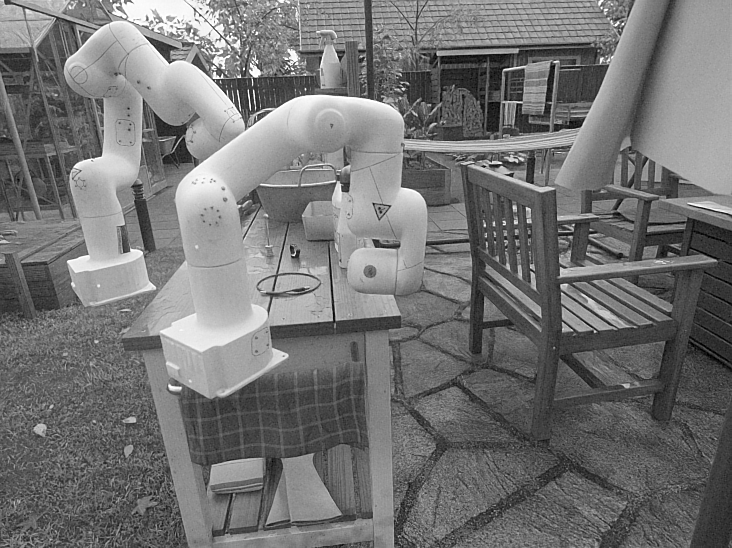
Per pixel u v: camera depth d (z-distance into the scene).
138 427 1.808
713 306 2.040
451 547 1.278
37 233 3.394
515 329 2.426
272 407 0.795
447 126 9.493
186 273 1.124
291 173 1.788
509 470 1.528
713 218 1.888
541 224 1.375
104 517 1.416
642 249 2.549
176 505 1.430
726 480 0.723
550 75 5.237
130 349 0.832
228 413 0.793
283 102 12.153
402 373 2.089
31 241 3.198
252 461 1.182
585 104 11.450
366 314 0.873
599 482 1.462
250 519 1.075
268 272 1.108
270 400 0.789
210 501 1.128
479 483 1.482
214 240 0.619
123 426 1.818
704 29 0.493
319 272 1.095
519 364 2.120
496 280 1.958
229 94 11.953
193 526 1.006
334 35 1.972
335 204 1.176
